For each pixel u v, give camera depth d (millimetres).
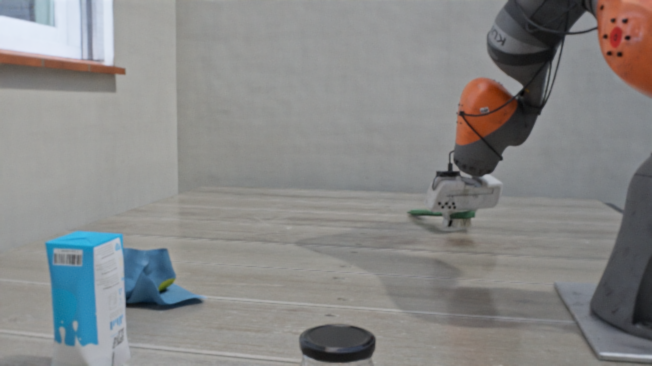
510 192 2065
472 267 1072
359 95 2110
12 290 905
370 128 2117
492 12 2006
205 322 787
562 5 1103
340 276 1008
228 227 1400
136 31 1891
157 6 2033
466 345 719
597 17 820
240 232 1347
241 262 1090
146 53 1966
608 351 678
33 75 1394
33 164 1405
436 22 2039
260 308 844
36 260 1082
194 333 748
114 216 1519
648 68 696
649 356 664
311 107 2142
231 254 1148
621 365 661
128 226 1397
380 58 2083
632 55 705
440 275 1019
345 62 2104
